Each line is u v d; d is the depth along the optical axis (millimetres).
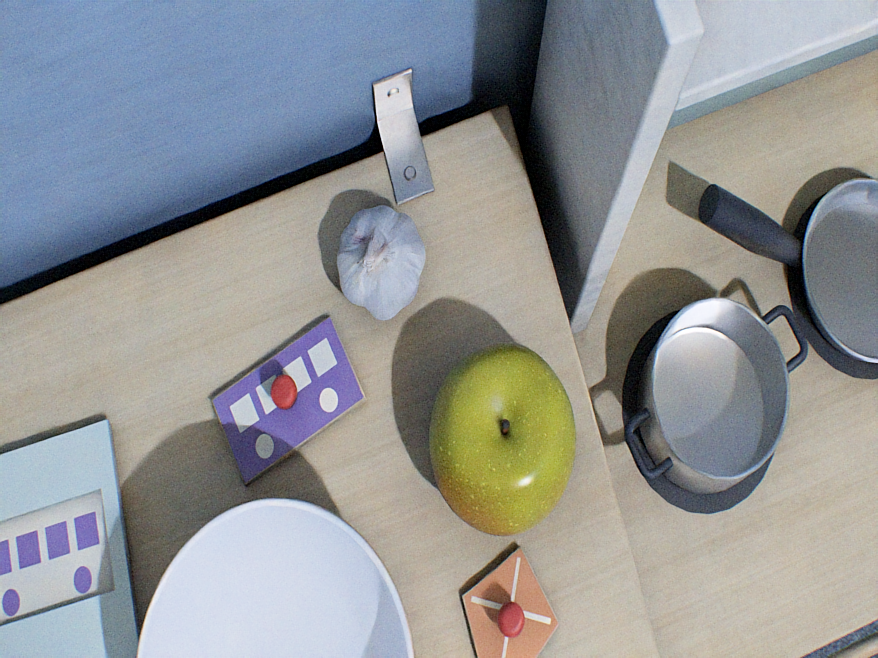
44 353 588
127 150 544
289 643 528
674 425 674
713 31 427
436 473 527
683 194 712
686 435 672
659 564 658
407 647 477
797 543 659
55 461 566
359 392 576
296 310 592
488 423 513
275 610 531
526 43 605
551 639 551
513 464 506
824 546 658
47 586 555
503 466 506
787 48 425
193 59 498
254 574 526
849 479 668
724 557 658
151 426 579
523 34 595
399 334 589
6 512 560
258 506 492
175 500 569
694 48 383
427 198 606
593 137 506
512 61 618
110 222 603
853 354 663
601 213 524
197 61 501
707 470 667
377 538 564
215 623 523
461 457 508
